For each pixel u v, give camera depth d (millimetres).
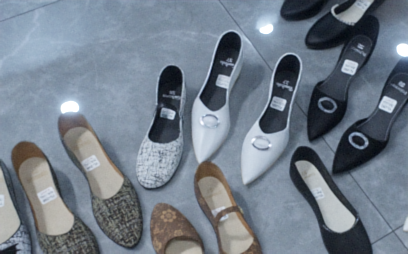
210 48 1312
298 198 1149
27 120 1187
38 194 1087
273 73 1191
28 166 1102
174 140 1182
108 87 1241
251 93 1261
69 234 1034
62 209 1087
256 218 1122
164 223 1068
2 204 1088
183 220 1078
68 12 1330
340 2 1409
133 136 1188
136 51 1292
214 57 1233
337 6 1344
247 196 1142
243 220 1082
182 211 1117
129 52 1289
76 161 1098
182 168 1161
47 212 1080
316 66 1310
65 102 1215
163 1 1368
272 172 1172
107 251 1069
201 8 1366
